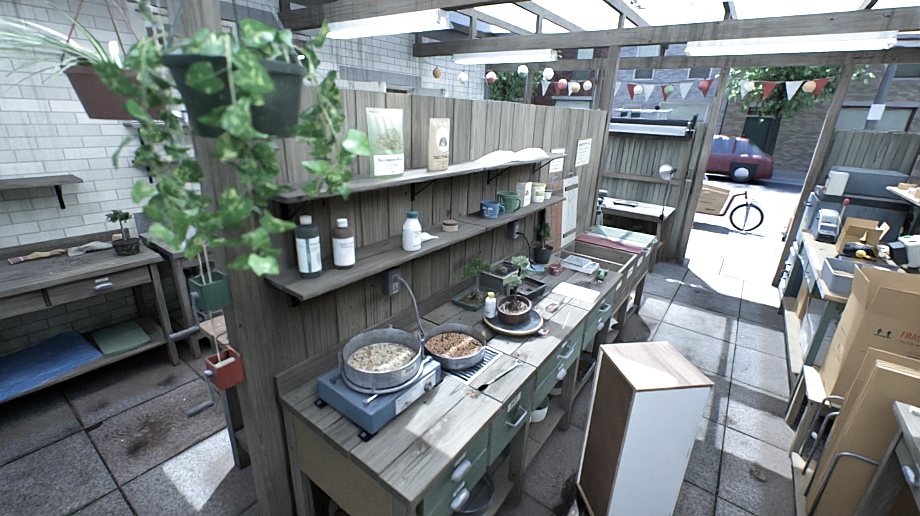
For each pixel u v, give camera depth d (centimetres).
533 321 187.3
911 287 208.5
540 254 269.9
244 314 123.8
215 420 238.5
